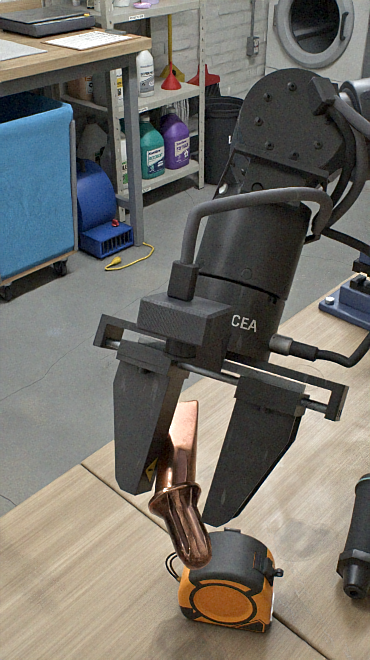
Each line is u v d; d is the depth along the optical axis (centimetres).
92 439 200.5
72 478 68.2
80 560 60.0
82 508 64.9
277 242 35.9
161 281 279.0
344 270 286.0
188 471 38.5
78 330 249.0
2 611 55.8
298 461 70.0
